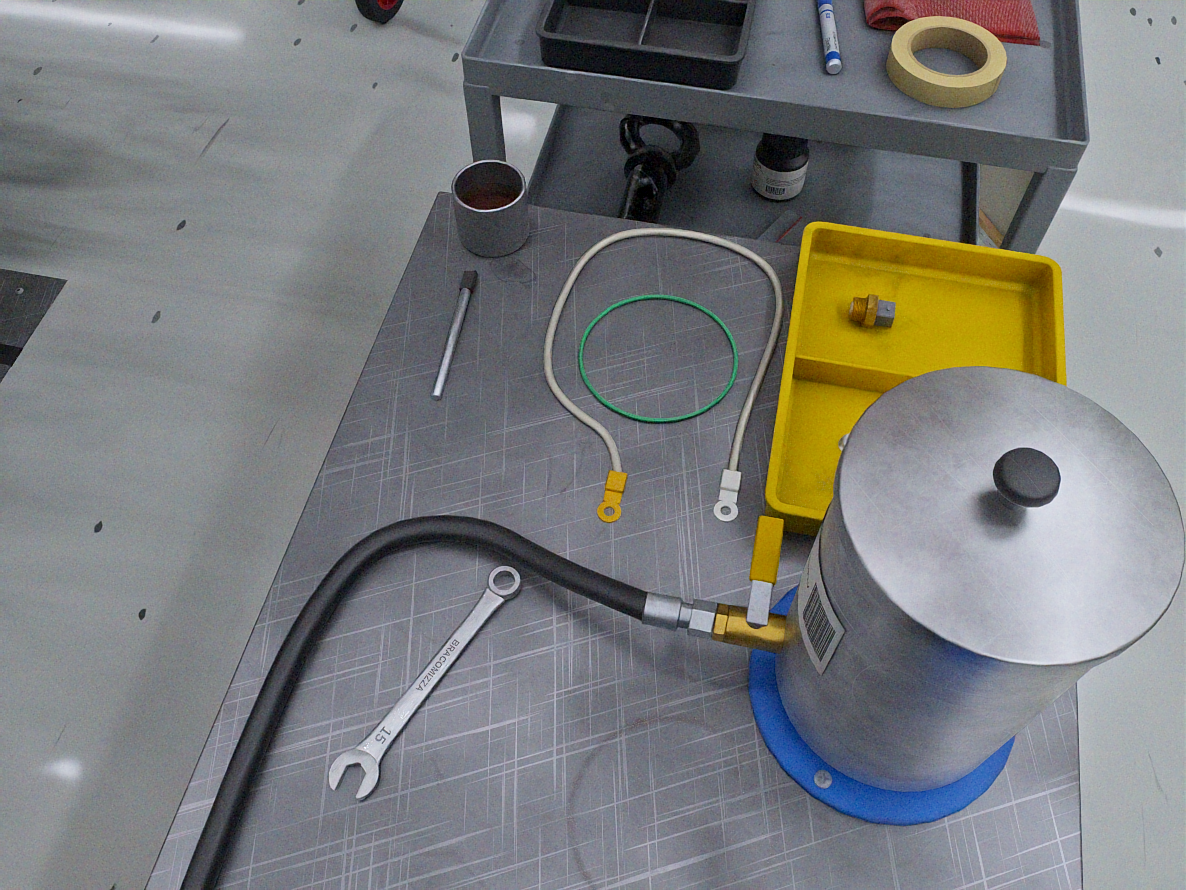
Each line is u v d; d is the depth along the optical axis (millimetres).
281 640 745
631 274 936
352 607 759
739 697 720
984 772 684
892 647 501
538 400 860
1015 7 1060
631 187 1326
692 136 1398
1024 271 903
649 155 1338
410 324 906
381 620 753
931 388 529
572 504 806
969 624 458
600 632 747
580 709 716
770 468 776
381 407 857
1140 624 457
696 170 1421
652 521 797
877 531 483
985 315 901
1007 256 893
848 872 656
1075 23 1015
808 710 639
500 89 1006
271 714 698
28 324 1938
